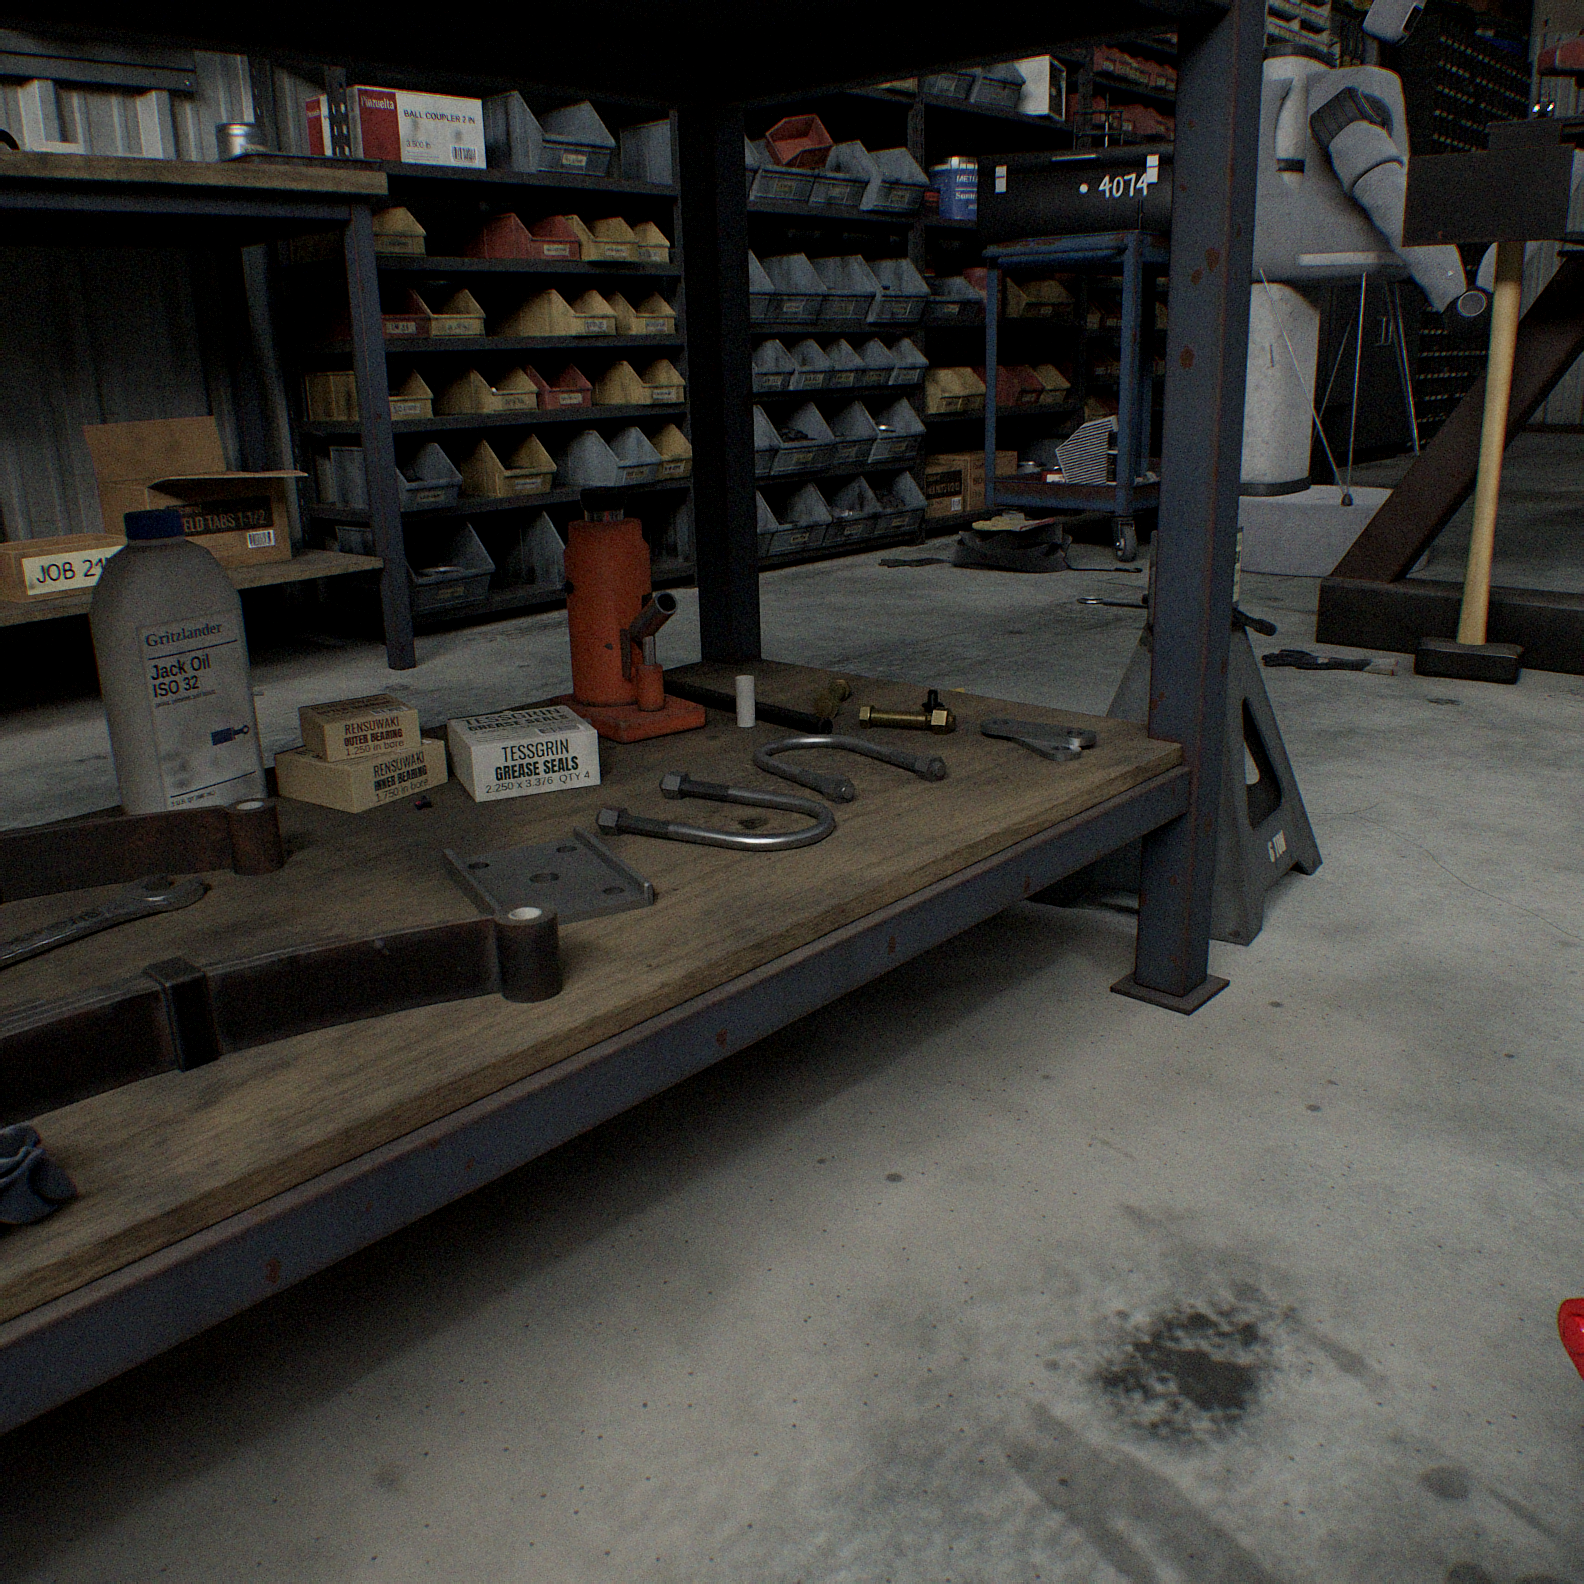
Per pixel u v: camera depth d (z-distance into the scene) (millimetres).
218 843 937
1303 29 5659
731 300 1421
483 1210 966
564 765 1092
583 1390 792
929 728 1246
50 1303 530
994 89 4051
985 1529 688
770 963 819
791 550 3756
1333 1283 863
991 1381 791
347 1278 895
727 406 1445
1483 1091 1078
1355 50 6556
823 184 3596
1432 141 6838
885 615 3099
